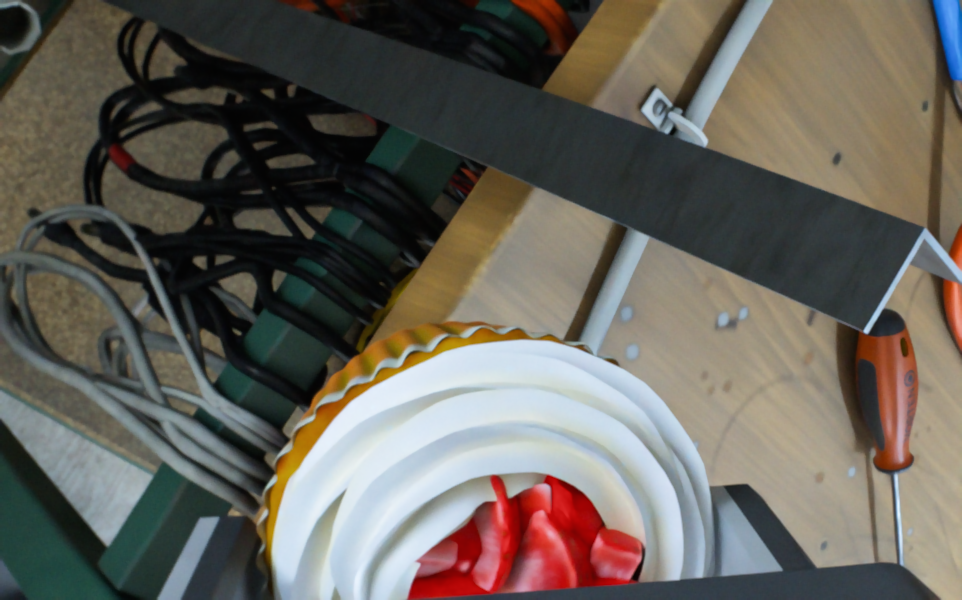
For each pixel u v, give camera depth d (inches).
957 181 22.46
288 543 6.81
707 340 19.40
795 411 21.24
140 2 20.72
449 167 20.64
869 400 21.53
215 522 7.39
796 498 21.92
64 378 20.71
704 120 17.68
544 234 16.82
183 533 19.25
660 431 7.32
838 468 22.47
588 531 6.94
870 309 10.41
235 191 21.37
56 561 19.86
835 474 22.46
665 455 7.18
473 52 20.01
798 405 21.25
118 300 21.83
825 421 21.85
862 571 5.50
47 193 36.33
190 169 39.15
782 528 7.20
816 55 19.24
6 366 36.89
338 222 20.14
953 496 25.26
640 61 17.06
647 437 7.14
